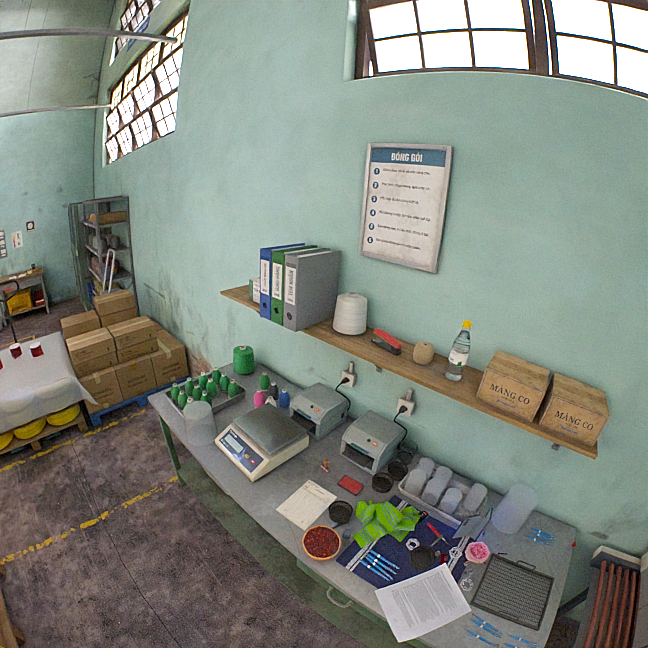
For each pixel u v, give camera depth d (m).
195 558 1.460
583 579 0.875
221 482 1.188
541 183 0.798
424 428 1.371
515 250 0.927
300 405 1.503
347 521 1.067
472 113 0.864
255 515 1.061
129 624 0.954
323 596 1.207
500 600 0.698
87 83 3.689
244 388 1.745
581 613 0.861
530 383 0.824
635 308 0.679
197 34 1.681
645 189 0.557
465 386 1.018
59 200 4.286
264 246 1.769
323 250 1.416
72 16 2.631
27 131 3.239
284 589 1.361
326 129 1.275
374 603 0.753
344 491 1.204
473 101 0.844
